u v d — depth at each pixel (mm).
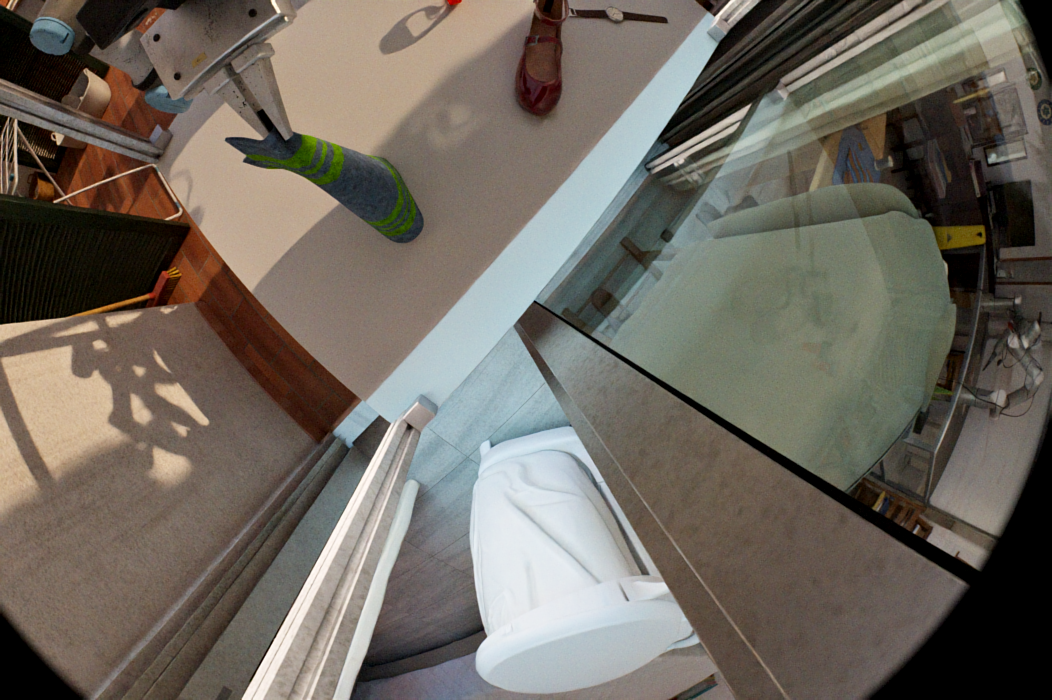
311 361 1198
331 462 1035
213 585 328
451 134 507
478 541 683
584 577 438
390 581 1152
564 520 622
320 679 67
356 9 518
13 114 131
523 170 505
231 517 561
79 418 365
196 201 505
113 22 77
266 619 327
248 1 145
